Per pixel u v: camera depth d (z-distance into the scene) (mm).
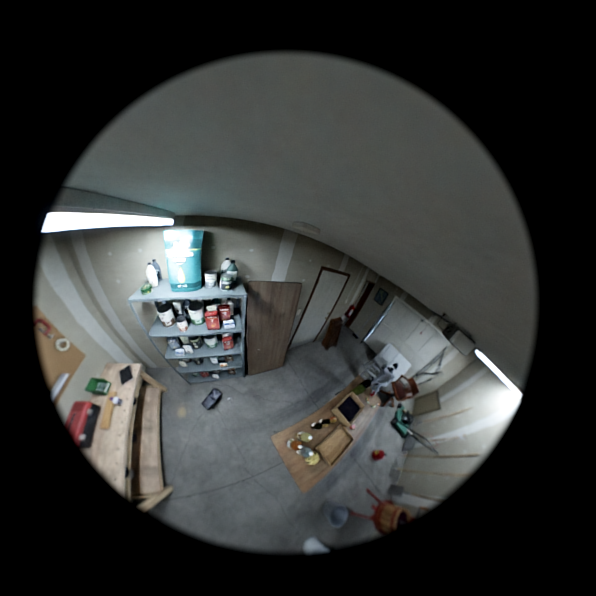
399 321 2590
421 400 1235
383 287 3068
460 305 144
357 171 62
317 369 2407
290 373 2184
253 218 726
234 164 87
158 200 160
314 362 2573
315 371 2349
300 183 135
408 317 2332
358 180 77
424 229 77
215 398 1128
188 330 860
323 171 86
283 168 97
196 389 1248
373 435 961
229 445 718
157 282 601
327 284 1994
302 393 1824
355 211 170
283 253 1290
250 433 977
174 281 608
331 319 2858
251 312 1399
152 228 445
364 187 84
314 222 430
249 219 816
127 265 417
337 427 816
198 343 1086
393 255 313
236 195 235
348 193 117
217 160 70
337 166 67
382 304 3119
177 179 90
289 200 238
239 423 1068
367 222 192
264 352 1810
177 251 525
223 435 817
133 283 524
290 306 1680
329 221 331
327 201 180
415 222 81
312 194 169
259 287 1322
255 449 773
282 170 103
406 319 2390
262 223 975
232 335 1405
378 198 90
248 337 1526
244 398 1474
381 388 2000
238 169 102
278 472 516
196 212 495
